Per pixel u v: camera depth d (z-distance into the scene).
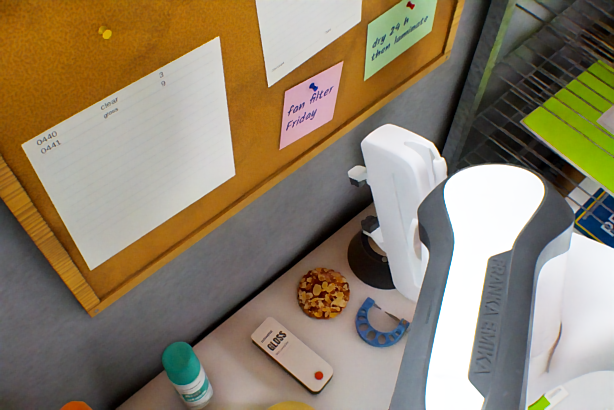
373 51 0.799
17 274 0.615
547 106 1.256
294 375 0.983
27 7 0.420
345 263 1.115
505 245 0.342
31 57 0.449
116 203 0.631
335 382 0.996
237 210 0.813
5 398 0.748
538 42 1.302
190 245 0.786
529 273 0.325
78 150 0.546
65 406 0.741
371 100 0.893
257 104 0.695
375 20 0.753
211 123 0.656
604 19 1.567
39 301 0.670
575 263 0.442
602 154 1.189
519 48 1.240
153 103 0.574
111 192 0.615
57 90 0.486
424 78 1.005
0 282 0.604
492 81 1.256
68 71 0.482
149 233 0.713
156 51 0.534
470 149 1.471
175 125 0.617
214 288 0.967
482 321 0.298
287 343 1.012
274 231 0.985
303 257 1.156
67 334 0.754
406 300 1.075
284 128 0.766
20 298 0.643
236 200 0.806
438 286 0.325
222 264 0.930
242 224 0.890
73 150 0.541
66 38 0.460
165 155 0.636
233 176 0.761
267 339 1.016
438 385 0.278
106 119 0.545
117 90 0.532
